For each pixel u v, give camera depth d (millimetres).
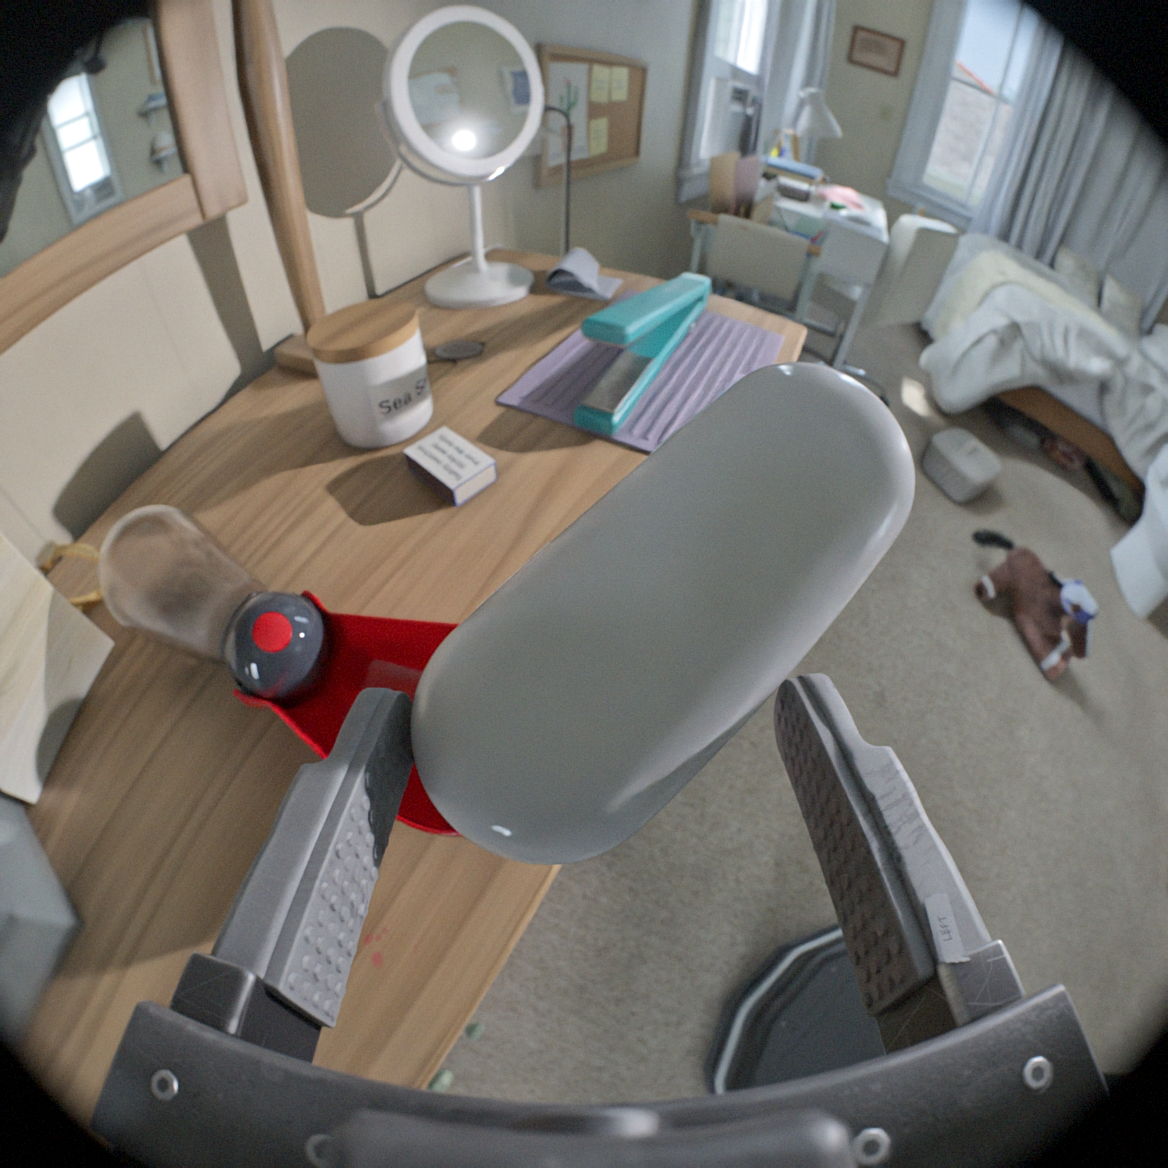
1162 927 633
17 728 172
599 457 358
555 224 800
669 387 411
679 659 98
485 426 374
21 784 171
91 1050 108
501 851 96
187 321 339
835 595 106
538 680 98
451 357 435
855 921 65
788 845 935
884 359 2192
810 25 1141
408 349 312
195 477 341
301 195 307
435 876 200
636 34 628
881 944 56
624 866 914
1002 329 1465
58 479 280
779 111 1388
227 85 225
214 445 364
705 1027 720
